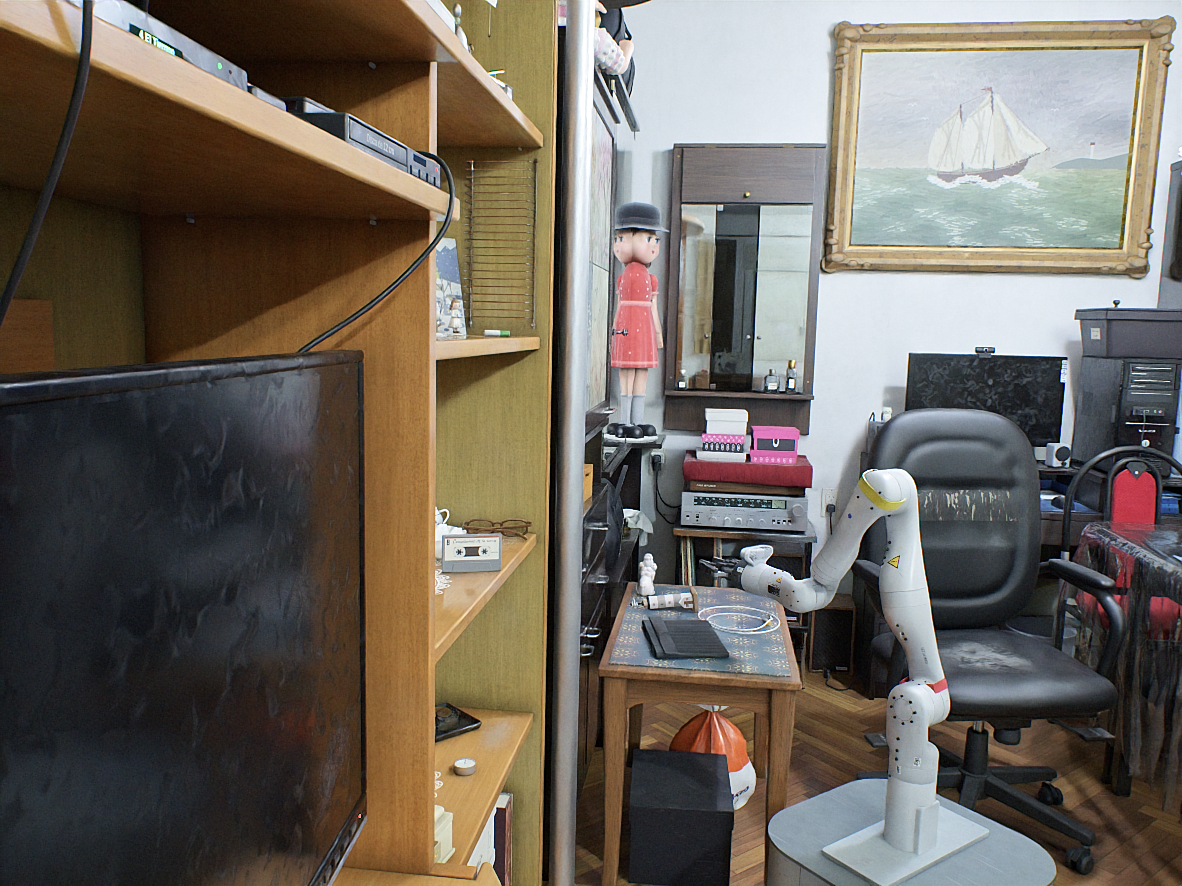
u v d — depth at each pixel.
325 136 0.675
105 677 0.541
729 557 3.791
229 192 0.841
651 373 3.850
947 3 3.531
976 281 3.640
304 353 0.878
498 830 1.871
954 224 3.611
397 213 0.972
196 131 0.568
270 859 0.806
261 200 0.893
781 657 2.154
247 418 0.730
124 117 0.533
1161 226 3.529
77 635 0.513
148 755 0.593
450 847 1.382
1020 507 2.635
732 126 3.688
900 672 2.334
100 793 0.540
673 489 3.898
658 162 3.742
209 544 0.671
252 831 0.765
